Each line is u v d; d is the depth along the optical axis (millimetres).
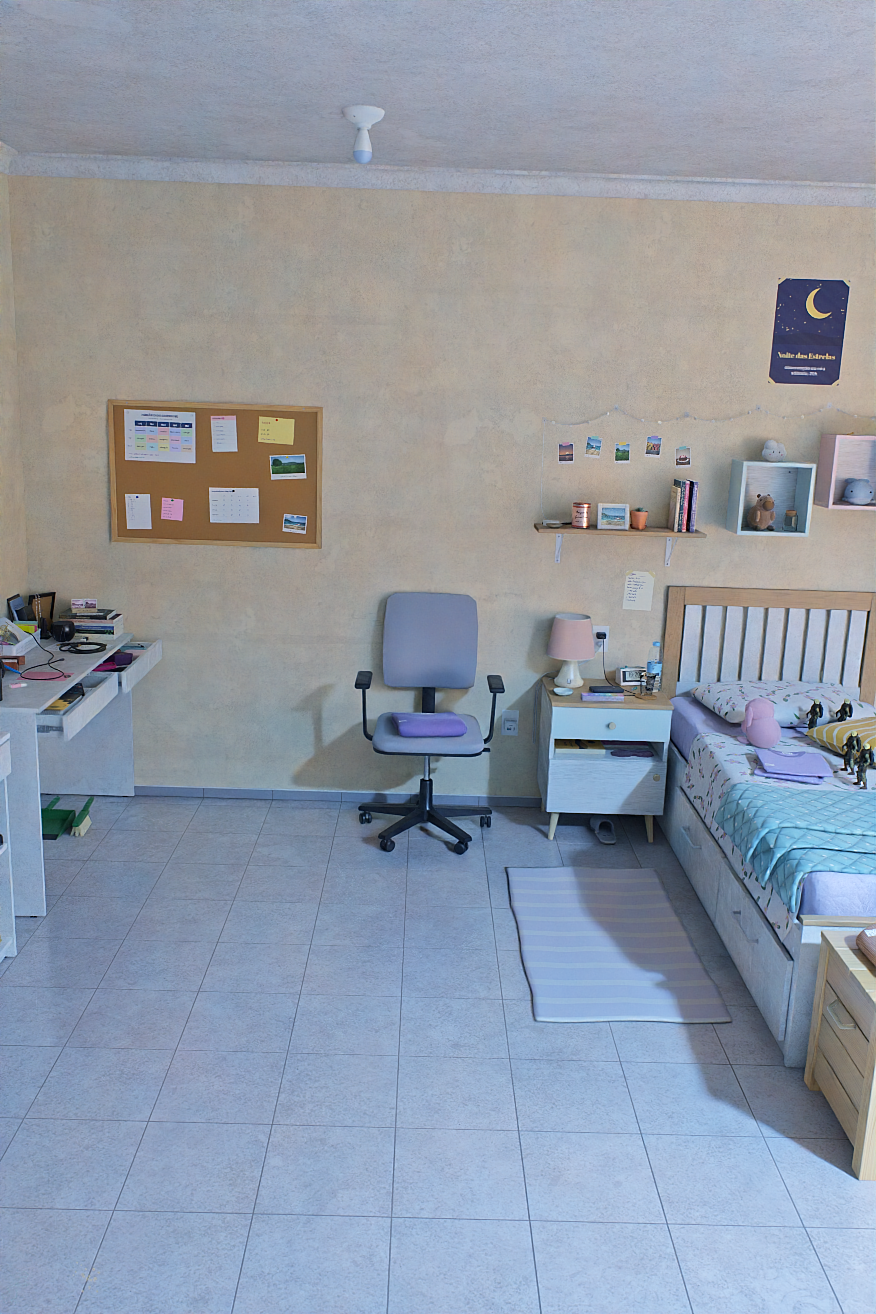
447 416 4639
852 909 3033
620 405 4633
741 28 2635
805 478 4597
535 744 4974
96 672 4280
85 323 4544
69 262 4489
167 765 4986
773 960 3196
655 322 4557
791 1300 2300
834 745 4095
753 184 4388
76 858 4326
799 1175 2677
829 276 4520
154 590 4802
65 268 4494
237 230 4465
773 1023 3178
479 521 4742
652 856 4537
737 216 4464
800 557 4786
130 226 4459
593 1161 2701
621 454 4679
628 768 4553
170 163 4365
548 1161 2695
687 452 4679
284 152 4173
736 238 4484
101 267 4494
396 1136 2767
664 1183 2633
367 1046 3145
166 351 4571
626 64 2945
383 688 4910
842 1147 2784
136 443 4643
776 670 4870
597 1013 3336
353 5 2571
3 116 3762
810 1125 2865
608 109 3403
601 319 4553
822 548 4778
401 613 4752
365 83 3211
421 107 3456
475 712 4938
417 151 4077
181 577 4789
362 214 4454
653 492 4718
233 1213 2490
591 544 4768
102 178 4415
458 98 3337
